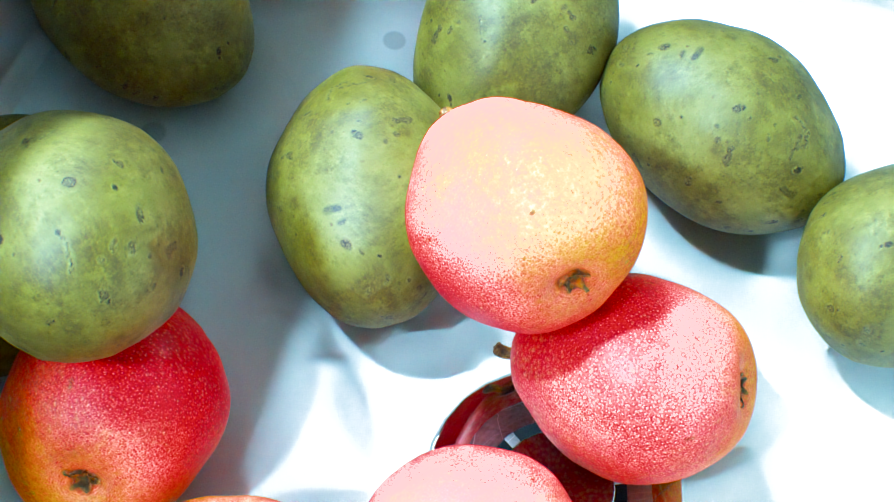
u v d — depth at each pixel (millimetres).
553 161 470
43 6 567
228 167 598
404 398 558
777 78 556
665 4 659
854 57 656
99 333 431
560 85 567
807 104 558
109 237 427
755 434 566
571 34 565
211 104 611
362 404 556
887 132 639
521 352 528
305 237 526
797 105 554
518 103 491
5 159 439
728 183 556
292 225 530
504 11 562
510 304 478
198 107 610
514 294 475
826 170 560
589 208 468
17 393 482
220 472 538
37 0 569
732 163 552
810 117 557
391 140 527
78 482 482
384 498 475
